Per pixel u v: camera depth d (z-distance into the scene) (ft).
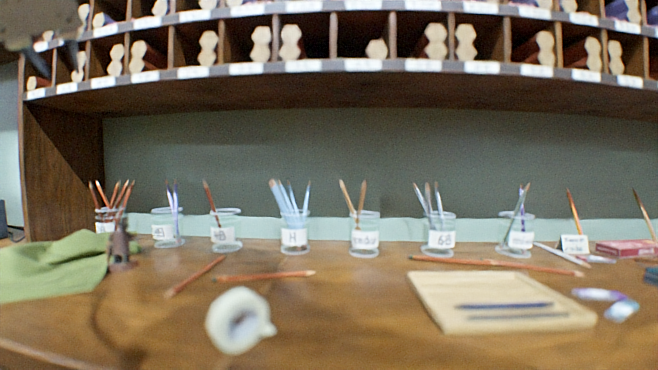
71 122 1.644
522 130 1.737
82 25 0.877
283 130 1.850
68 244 1.243
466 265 1.341
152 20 1.173
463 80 1.210
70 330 0.683
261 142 1.869
